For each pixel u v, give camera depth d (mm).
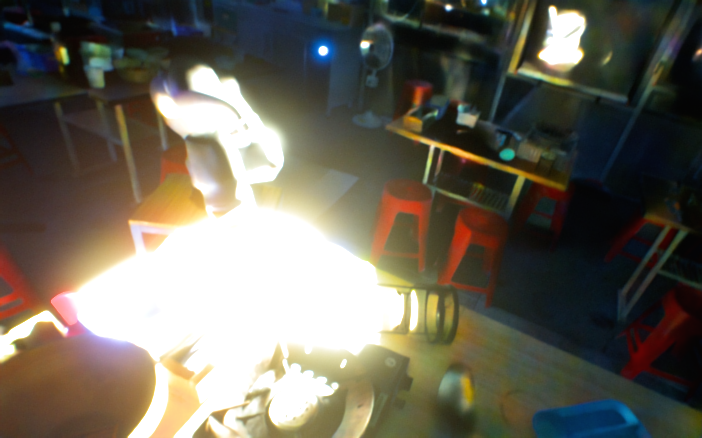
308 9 4199
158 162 3004
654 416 977
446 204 3283
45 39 2199
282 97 4646
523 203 3154
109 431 711
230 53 2845
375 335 1024
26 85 1822
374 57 4133
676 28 3249
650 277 2287
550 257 2920
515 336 1111
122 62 2175
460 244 2170
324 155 3611
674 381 2004
